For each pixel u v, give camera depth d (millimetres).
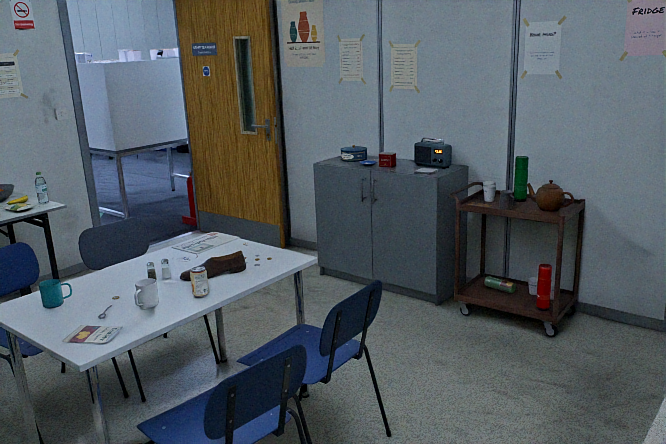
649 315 3578
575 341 3486
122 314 2349
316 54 4630
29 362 3515
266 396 1937
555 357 3326
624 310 3662
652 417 2785
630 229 3525
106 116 5428
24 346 2733
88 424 2913
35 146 4482
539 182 3794
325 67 4609
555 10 3484
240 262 2720
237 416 1869
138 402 3075
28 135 4431
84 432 2854
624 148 3437
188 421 2142
